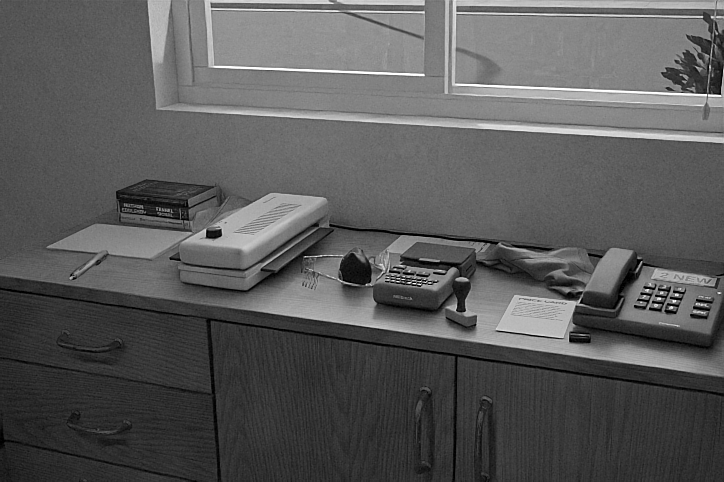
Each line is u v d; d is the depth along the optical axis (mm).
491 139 1812
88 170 2181
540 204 1814
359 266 1586
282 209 1781
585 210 1786
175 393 1628
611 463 1369
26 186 2262
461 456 1457
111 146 2138
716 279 1480
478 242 1826
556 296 1553
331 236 1876
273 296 1572
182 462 1668
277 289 1602
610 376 1326
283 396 1546
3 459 2073
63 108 2156
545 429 1391
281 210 1774
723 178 1678
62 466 1780
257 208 1791
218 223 1702
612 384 1333
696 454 1318
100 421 1711
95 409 1707
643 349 1353
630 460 1357
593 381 1342
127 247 1817
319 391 1518
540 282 1615
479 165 1836
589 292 1417
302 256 1763
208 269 1594
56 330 1685
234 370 1567
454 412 1443
